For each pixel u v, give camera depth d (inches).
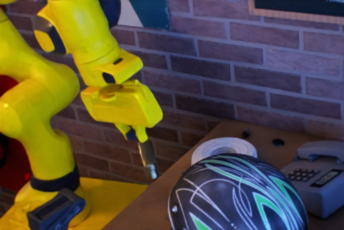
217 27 78.44
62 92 69.18
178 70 84.52
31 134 67.28
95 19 51.10
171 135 90.24
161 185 72.84
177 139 89.98
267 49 75.89
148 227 66.94
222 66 80.44
